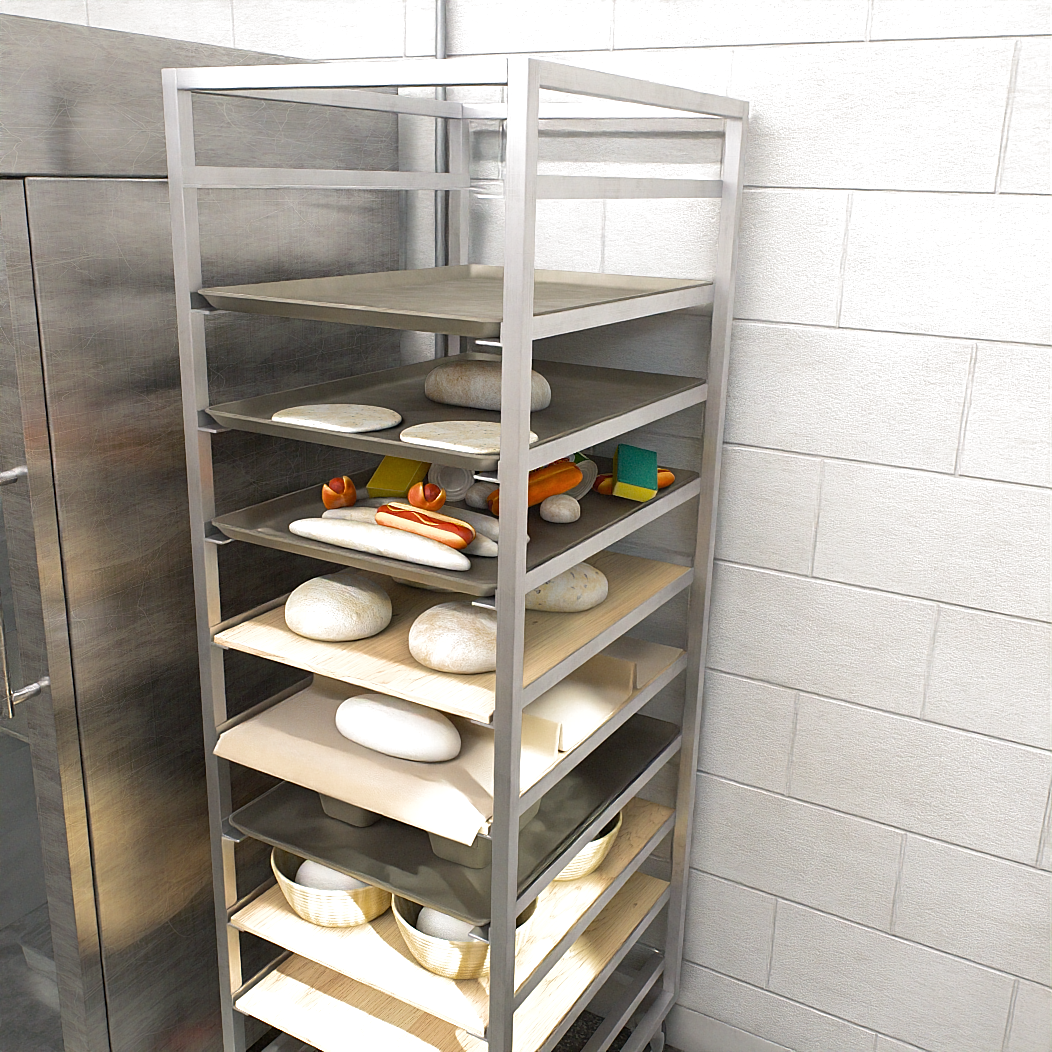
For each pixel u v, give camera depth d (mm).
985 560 1717
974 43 1556
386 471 1730
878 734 1871
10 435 1444
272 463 1835
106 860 1670
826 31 1648
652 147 1822
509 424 1260
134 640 1644
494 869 1432
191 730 1778
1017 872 1809
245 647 1565
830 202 1704
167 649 1704
